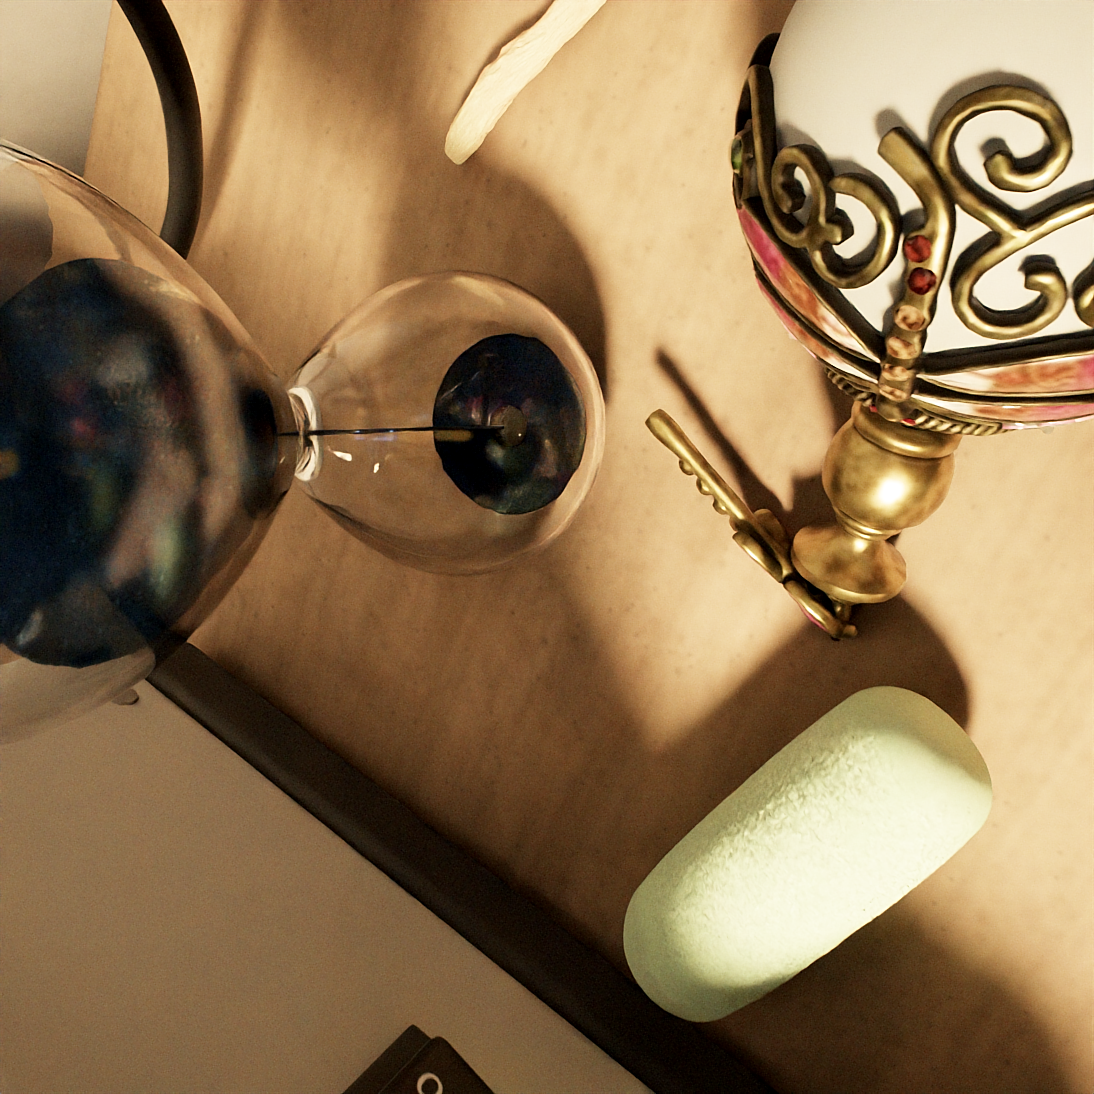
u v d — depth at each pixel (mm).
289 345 190
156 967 133
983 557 132
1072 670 128
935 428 102
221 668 206
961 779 117
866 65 77
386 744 194
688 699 158
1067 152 68
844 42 79
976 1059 144
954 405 91
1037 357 80
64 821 150
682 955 136
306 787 180
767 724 152
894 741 119
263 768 183
